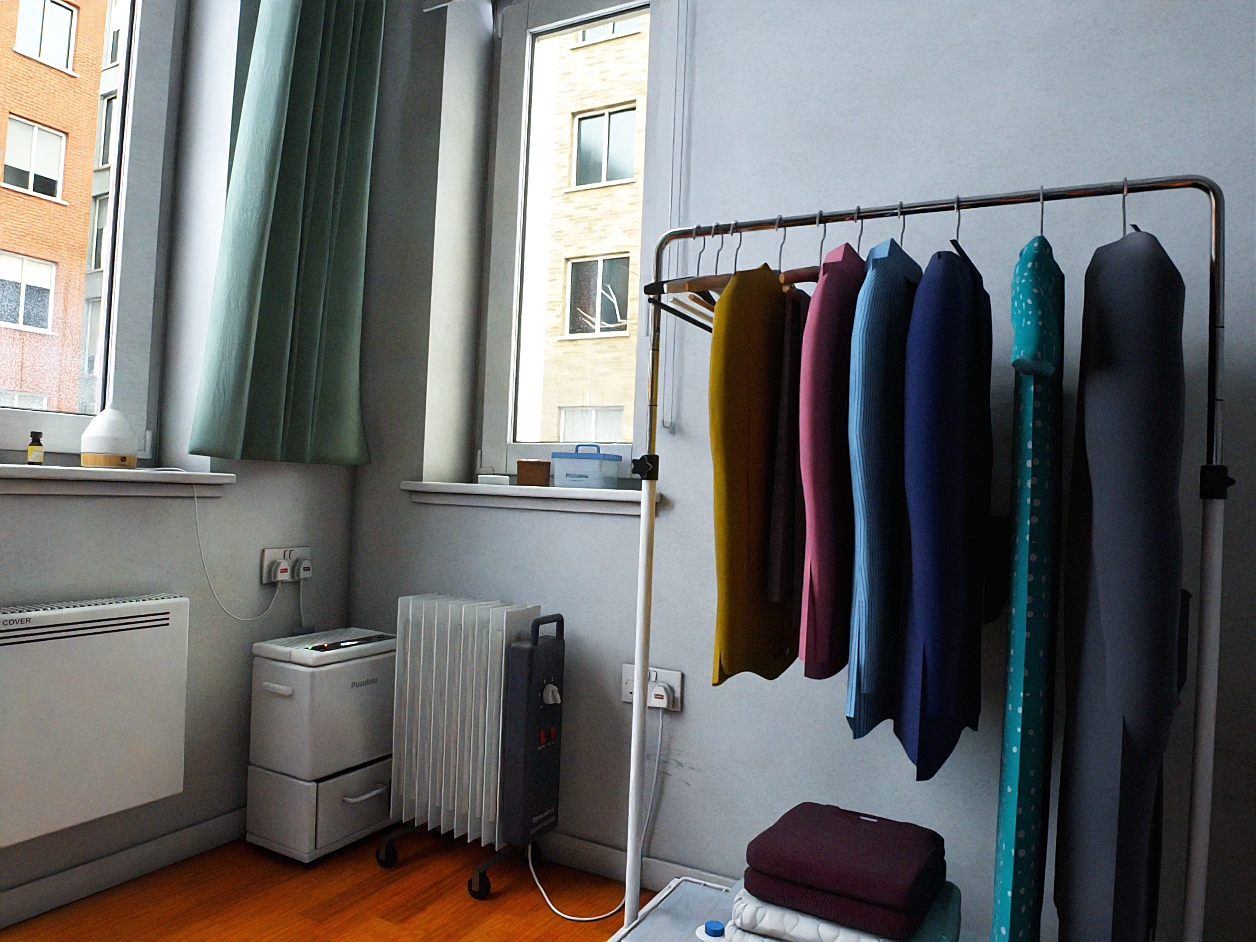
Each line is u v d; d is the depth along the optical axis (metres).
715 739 1.786
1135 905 0.936
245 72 1.958
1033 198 1.225
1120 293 0.942
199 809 1.905
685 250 1.862
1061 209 1.507
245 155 1.850
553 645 1.833
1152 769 0.966
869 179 1.675
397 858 1.932
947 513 1.042
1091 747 0.987
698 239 1.848
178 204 2.012
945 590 1.048
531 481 2.093
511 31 2.345
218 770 1.949
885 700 1.178
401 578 2.216
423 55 2.252
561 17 2.266
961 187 1.591
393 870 1.870
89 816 1.584
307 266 2.026
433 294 2.210
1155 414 0.920
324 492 2.220
